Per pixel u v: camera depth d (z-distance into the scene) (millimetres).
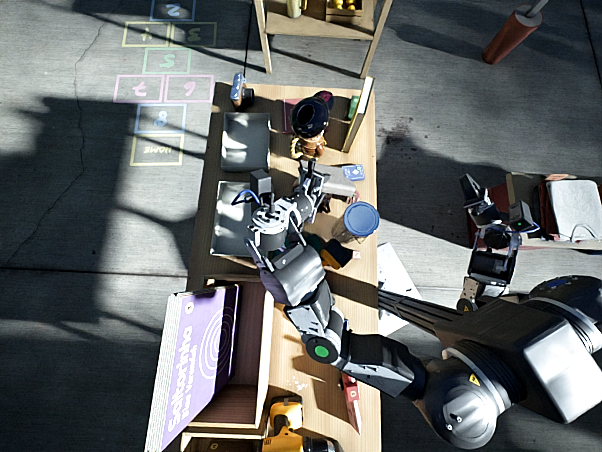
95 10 1907
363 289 790
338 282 793
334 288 789
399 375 319
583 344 297
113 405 1345
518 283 1540
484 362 324
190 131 1708
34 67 1786
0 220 1544
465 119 1782
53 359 1386
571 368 289
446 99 1814
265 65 1746
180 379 468
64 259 1503
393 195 1644
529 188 1214
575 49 1942
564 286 366
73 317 1435
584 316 330
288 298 308
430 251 1570
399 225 1601
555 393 283
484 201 519
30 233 1532
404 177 1674
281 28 1486
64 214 1562
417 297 1049
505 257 536
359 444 699
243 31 1900
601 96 1853
